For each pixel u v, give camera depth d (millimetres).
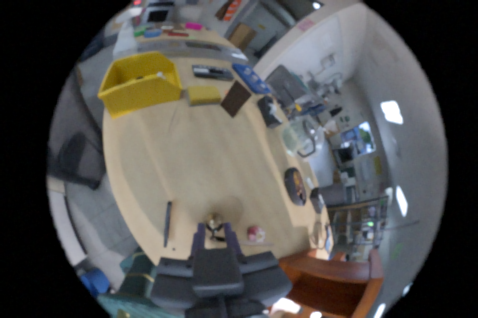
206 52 341
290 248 357
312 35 601
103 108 442
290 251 353
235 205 288
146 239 142
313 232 477
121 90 99
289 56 1039
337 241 1877
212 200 258
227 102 324
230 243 115
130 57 90
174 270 52
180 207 211
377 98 1426
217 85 368
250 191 326
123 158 152
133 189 156
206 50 330
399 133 949
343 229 1892
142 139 189
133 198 152
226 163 307
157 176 198
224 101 327
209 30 452
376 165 3091
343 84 2930
